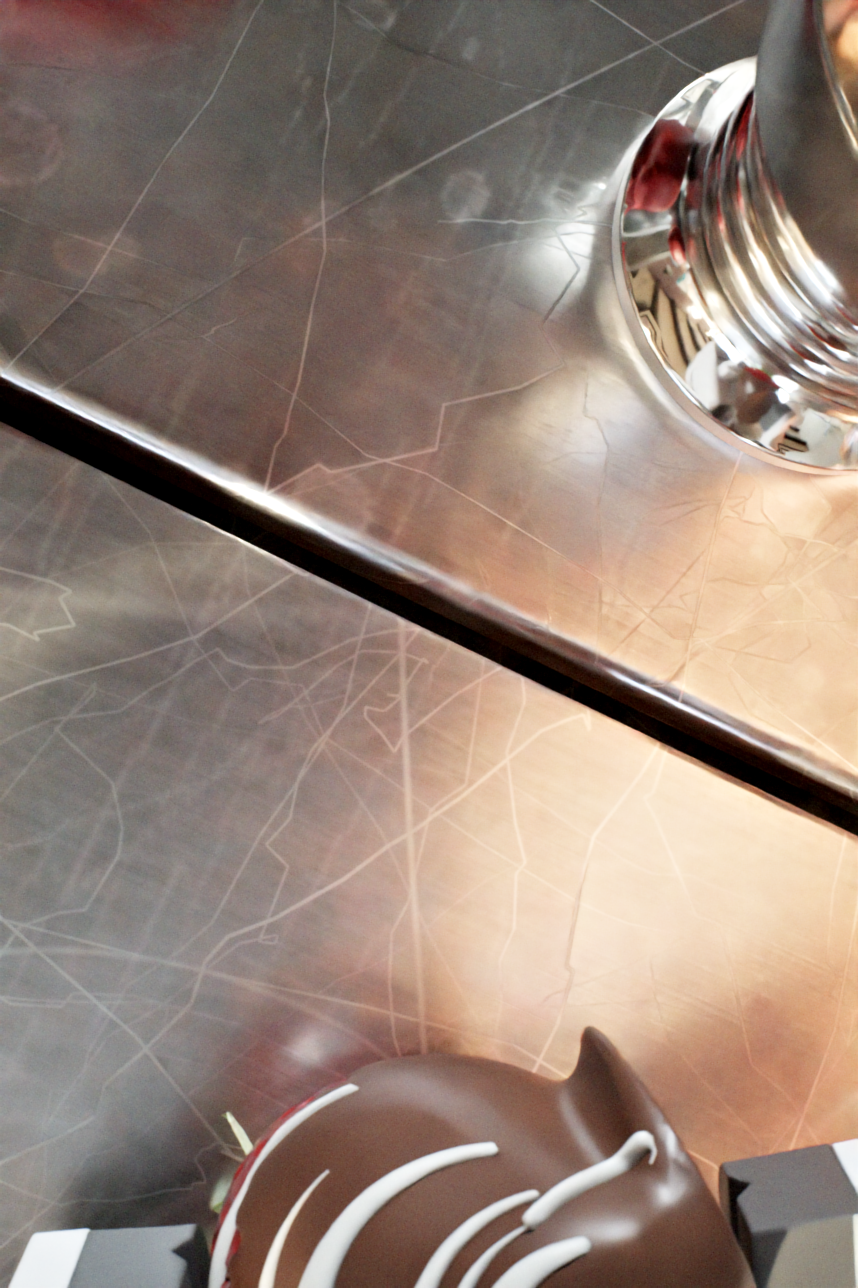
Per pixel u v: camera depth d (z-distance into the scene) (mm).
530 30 195
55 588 178
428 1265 124
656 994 180
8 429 180
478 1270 122
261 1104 172
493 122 193
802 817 185
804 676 188
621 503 188
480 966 178
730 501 189
